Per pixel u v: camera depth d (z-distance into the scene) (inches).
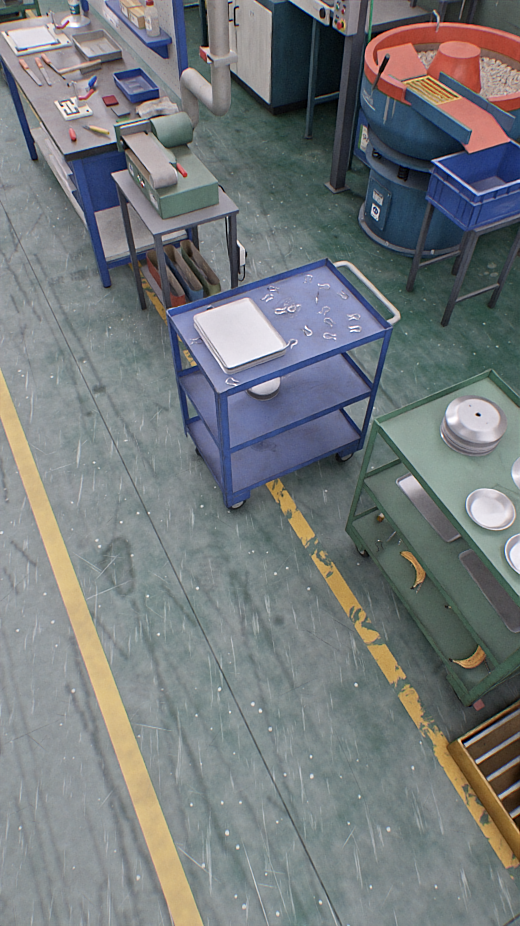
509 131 114.45
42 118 122.93
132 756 83.93
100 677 90.22
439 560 79.15
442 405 77.82
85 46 143.51
